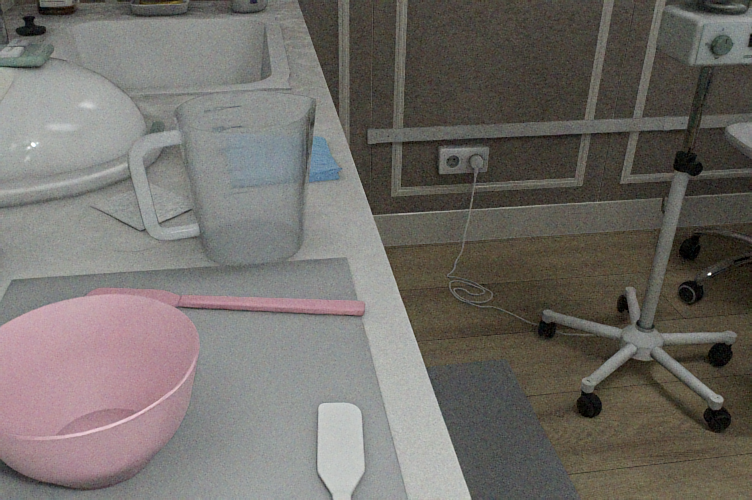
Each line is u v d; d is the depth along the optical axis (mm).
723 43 1356
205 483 361
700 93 1489
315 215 618
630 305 1938
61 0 1246
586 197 2402
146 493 355
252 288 515
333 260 550
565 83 2192
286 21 1245
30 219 604
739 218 2539
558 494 1482
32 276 528
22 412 374
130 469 341
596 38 2137
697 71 2241
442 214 2343
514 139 2257
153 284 517
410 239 2370
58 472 321
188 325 376
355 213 623
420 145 2217
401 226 2341
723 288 2179
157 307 392
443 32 2057
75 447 310
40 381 387
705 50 1377
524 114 2220
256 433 391
